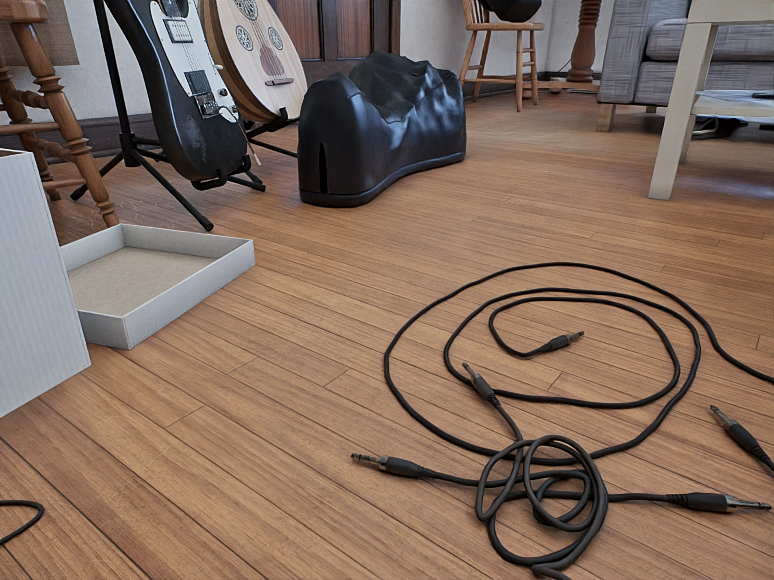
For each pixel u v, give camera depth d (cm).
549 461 52.0
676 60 214.8
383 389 63.2
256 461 52.5
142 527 45.6
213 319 78.7
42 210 58.8
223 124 125.8
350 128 124.1
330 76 125.1
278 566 42.2
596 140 219.4
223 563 42.5
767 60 198.8
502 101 355.4
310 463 52.2
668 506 48.0
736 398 62.4
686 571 42.3
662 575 41.9
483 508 47.4
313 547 43.7
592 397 62.2
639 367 67.9
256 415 58.8
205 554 43.2
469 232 115.0
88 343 72.5
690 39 124.2
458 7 331.6
